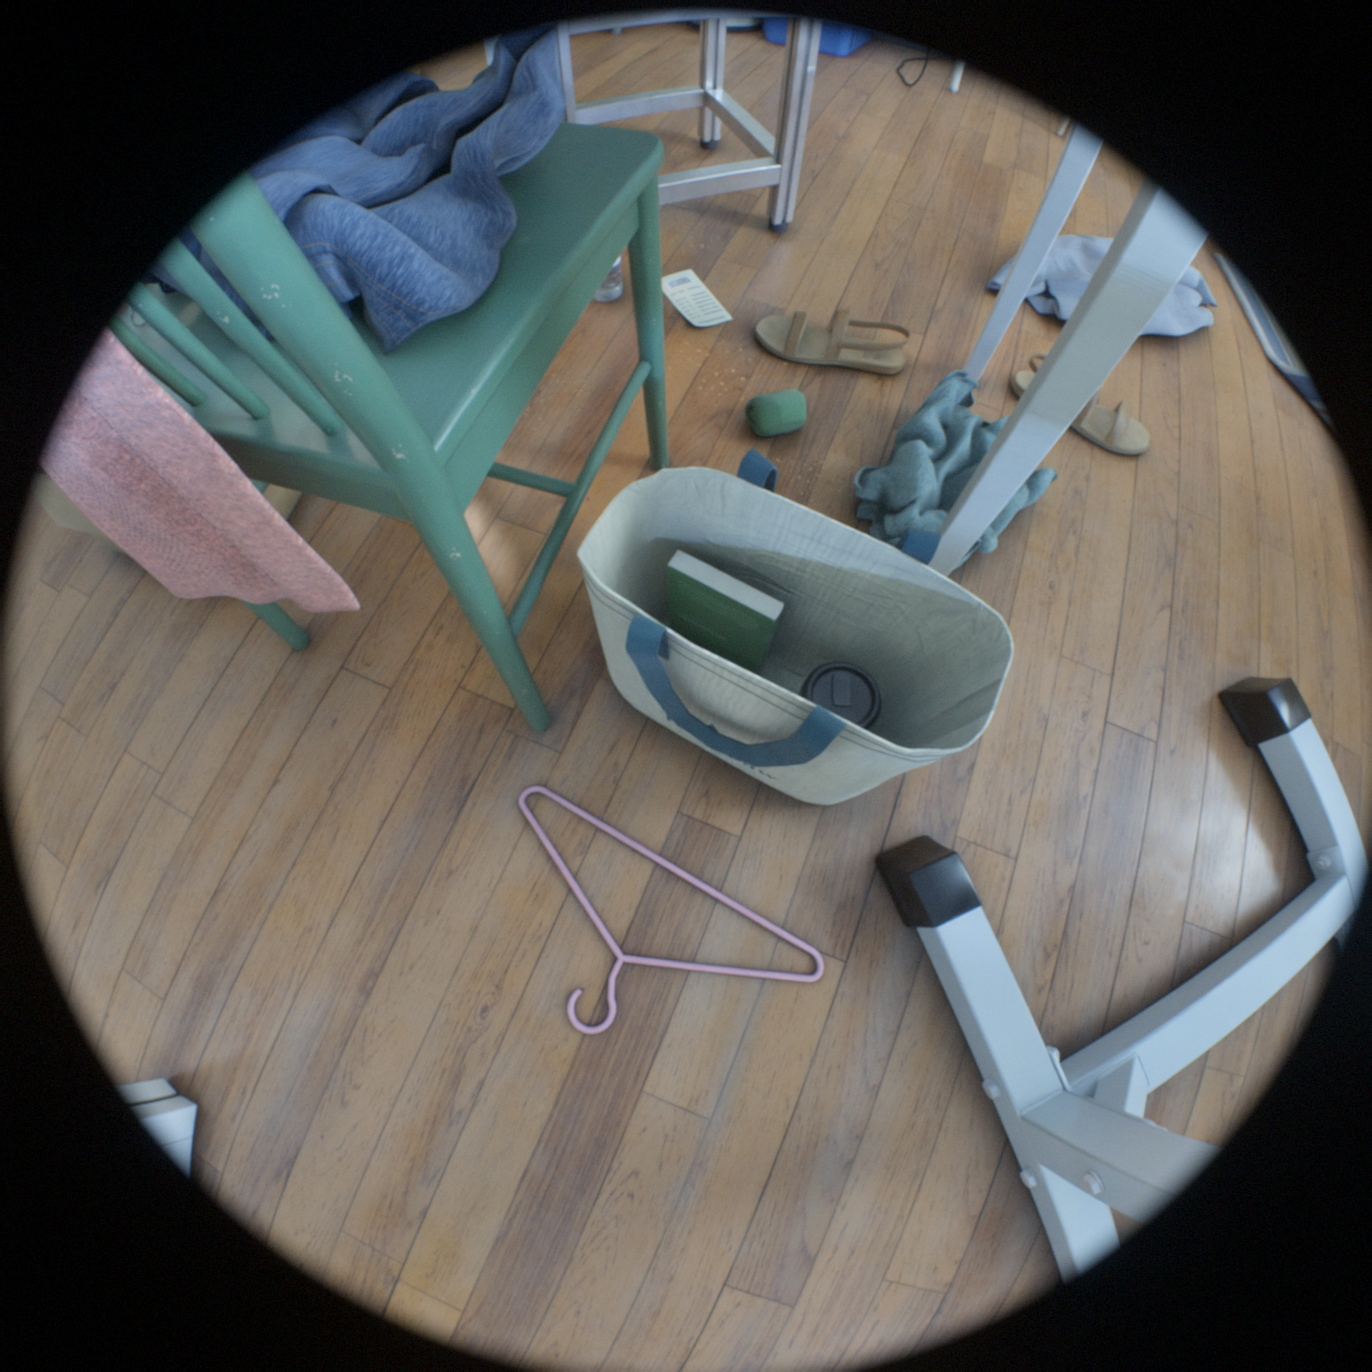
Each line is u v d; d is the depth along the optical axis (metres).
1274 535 0.908
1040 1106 0.567
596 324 1.012
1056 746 0.777
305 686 0.785
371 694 0.783
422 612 0.823
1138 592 0.859
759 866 0.721
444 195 0.367
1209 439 0.972
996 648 0.501
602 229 0.444
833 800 0.678
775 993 0.675
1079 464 0.936
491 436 0.429
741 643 0.696
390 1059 0.641
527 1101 0.632
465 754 0.759
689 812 0.741
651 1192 0.604
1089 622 0.839
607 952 0.687
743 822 0.738
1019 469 0.519
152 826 0.717
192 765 0.745
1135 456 0.948
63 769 0.736
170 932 0.674
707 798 0.747
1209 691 0.808
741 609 0.625
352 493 0.411
